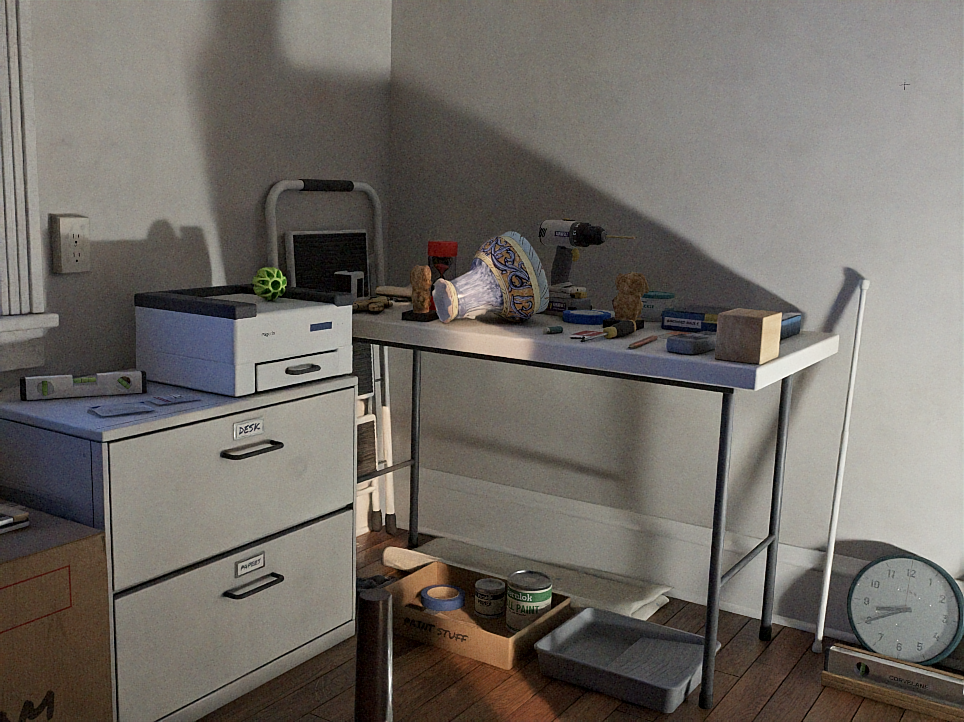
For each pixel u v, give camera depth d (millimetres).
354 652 2327
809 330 2450
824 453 2469
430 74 2928
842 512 2465
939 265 2277
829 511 2481
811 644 2453
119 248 2279
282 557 2166
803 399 2479
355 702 735
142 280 2343
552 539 2890
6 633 1590
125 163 2265
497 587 2537
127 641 1842
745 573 2595
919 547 2380
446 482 3065
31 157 2048
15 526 1717
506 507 2959
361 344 2933
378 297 2630
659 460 2705
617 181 2664
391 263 3093
